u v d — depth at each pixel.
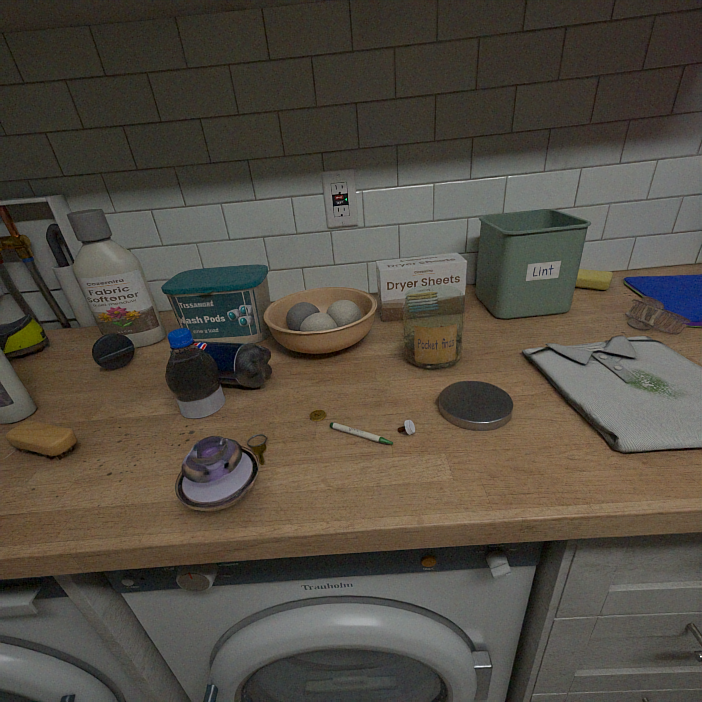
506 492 0.422
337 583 0.573
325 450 0.502
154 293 0.954
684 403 0.507
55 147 0.798
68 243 0.843
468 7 0.700
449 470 0.455
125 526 0.428
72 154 0.805
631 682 0.665
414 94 0.761
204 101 0.762
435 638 0.591
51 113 0.770
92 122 0.778
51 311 0.974
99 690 0.685
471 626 0.636
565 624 0.574
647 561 0.514
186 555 0.414
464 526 0.397
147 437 0.556
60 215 0.823
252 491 0.454
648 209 0.874
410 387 0.605
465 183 0.841
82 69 0.737
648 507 0.394
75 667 0.663
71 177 0.826
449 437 0.502
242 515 0.426
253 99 0.761
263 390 0.633
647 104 0.776
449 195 0.852
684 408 0.499
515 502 0.411
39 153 0.804
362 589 0.581
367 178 0.833
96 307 0.760
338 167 0.822
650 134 0.802
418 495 0.429
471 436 0.501
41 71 0.738
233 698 0.650
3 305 0.964
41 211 0.852
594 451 0.462
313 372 0.667
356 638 0.564
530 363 0.633
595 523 0.397
